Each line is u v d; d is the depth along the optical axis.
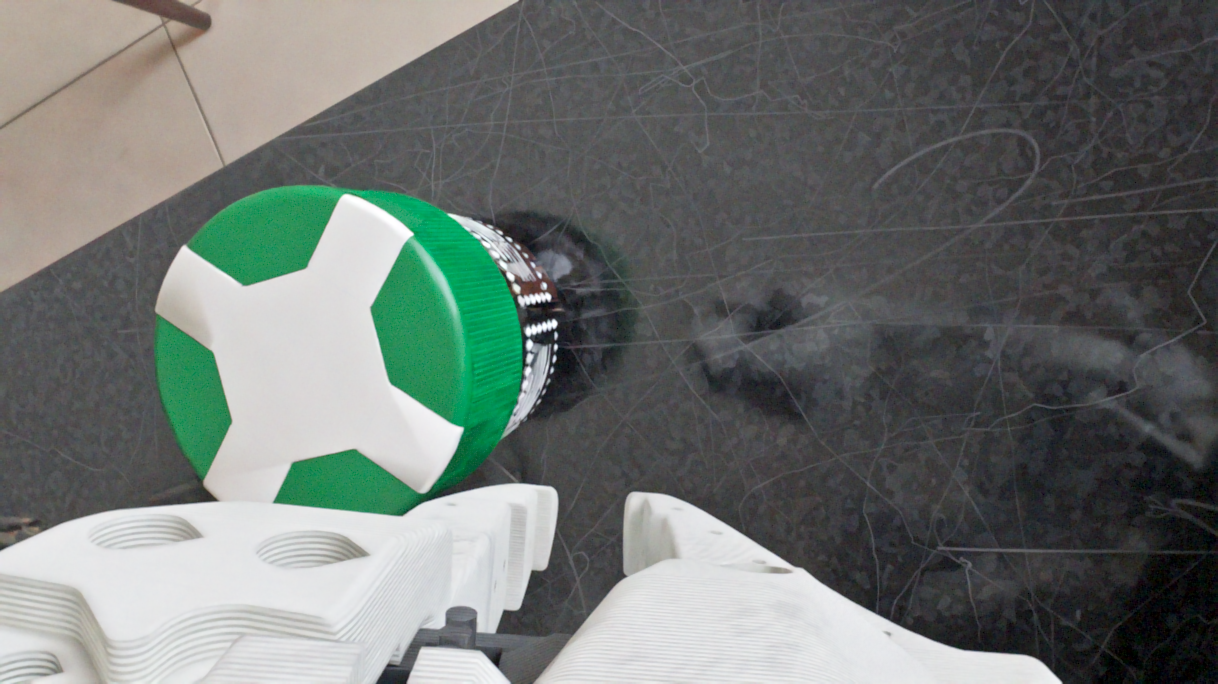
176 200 0.248
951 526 0.205
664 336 0.217
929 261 0.200
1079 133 0.190
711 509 0.219
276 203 0.156
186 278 0.162
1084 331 0.193
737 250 0.210
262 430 0.161
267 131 1.198
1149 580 0.196
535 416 0.228
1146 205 0.188
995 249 0.196
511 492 0.114
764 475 0.215
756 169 0.207
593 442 0.225
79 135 1.276
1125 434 0.194
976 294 0.198
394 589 0.051
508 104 0.221
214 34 1.203
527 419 0.229
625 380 0.221
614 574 0.227
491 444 0.176
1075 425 0.196
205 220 0.247
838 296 0.206
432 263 0.151
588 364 0.223
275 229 0.156
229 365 0.162
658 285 0.216
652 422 0.220
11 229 1.324
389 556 0.050
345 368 0.156
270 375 0.160
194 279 0.161
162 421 0.257
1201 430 0.190
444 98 0.225
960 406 0.202
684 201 0.212
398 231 0.150
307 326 0.157
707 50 0.207
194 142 1.229
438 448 0.153
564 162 0.219
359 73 1.155
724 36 0.206
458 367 0.151
